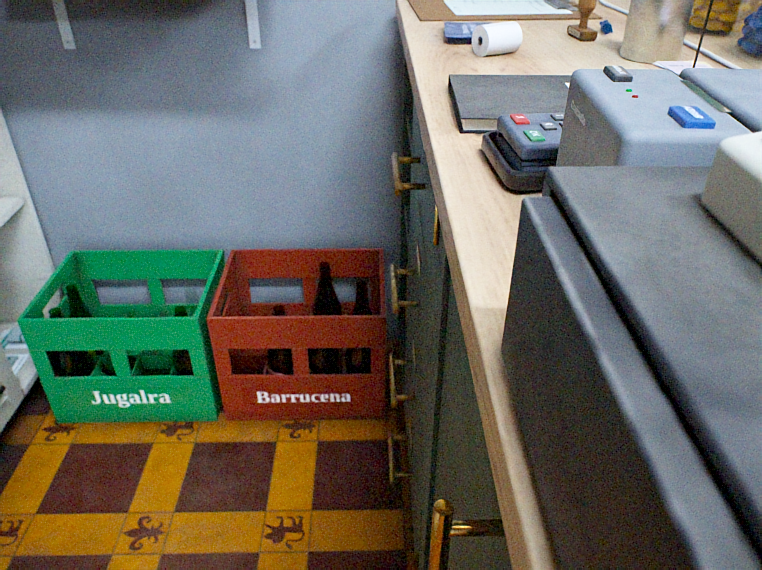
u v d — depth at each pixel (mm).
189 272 1700
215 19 1382
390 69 1448
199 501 1389
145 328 1425
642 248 220
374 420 1594
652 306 191
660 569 145
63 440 1537
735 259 214
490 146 539
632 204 249
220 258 1634
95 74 1443
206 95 1474
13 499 1393
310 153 1558
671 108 342
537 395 251
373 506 1379
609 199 253
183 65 1435
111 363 1616
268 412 1577
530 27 1033
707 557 130
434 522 366
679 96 372
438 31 1007
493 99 654
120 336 1436
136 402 1550
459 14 1107
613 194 257
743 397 158
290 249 1669
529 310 262
